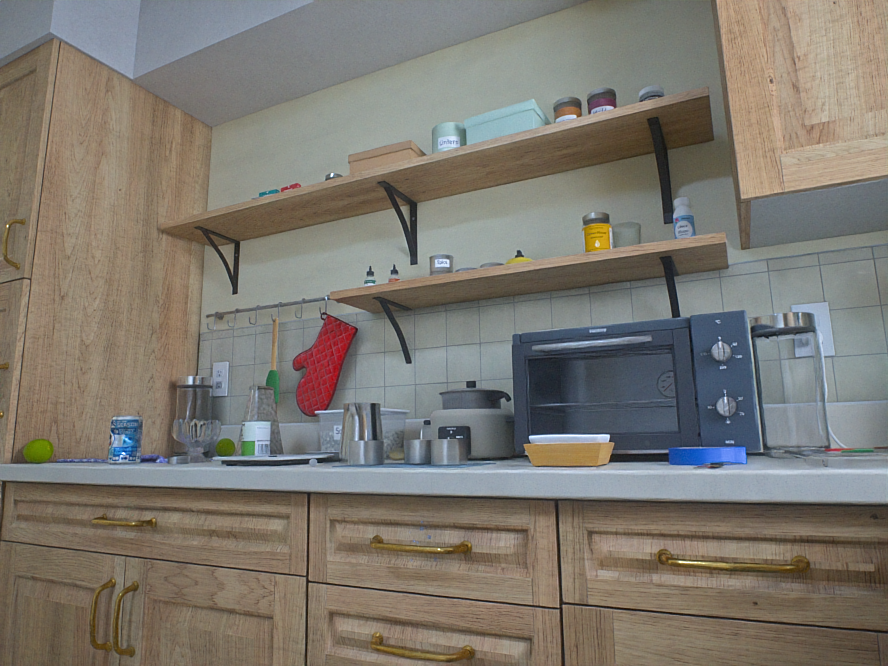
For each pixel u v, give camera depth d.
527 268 1.353
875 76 1.003
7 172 1.718
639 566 0.809
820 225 1.207
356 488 0.988
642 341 1.016
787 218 1.166
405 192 1.699
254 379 1.947
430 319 1.688
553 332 1.146
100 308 1.777
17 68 1.790
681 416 1.009
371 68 1.913
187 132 2.137
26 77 1.771
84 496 1.337
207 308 2.110
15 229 1.659
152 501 1.237
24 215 1.635
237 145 2.172
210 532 1.158
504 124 1.488
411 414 1.668
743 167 1.076
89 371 1.727
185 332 2.049
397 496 0.984
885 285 1.219
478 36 1.768
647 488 0.789
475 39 1.779
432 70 1.832
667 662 0.770
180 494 1.204
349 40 1.776
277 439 1.623
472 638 0.897
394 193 1.697
